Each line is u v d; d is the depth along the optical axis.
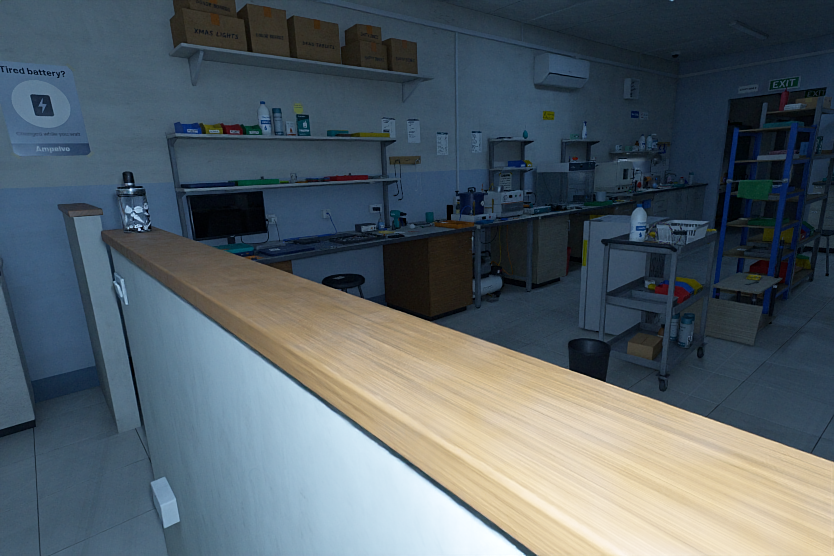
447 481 0.250
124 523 1.784
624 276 3.315
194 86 3.035
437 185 4.538
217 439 0.721
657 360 2.739
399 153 4.180
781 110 4.162
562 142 5.734
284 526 0.535
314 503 0.450
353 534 0.392
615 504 0.199
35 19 2.510
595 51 5.900
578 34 5.505
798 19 5.357
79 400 2.778
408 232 3.731
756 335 3.394
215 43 2.807
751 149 8.885
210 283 0.626
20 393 2.383
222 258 0.808
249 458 0.600
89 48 2.668
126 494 1.944
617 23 5.136
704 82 7.226
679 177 7.723
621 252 3.296
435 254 3.752
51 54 2.570
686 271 5.347
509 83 4.969
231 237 3.223
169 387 0.976
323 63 3.264
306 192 3.657
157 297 0.898
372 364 0.348
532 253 4.738
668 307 2.490
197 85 3.046
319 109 3.617
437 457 0.253
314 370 0.359
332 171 3.774
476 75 4.639
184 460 0.991
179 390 0.895
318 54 3.253
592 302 3.515
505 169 4.845
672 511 0.194
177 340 0.824
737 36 5.969
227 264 0.753
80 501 1.916
